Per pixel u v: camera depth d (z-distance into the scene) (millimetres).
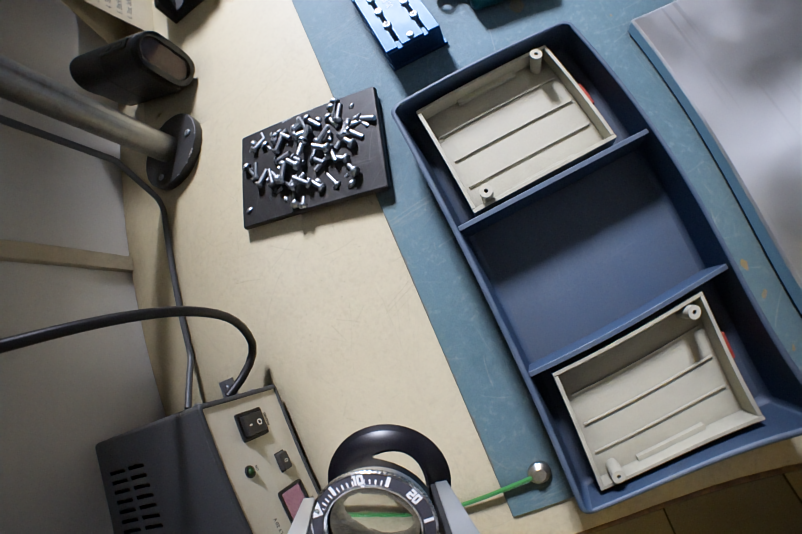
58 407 201
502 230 203
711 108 164
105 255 282
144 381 277
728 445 135
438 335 212
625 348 168
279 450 207
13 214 222
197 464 165
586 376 173
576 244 190
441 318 213
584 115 187
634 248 180
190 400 236
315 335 238
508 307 198
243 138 268
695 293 151
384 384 220
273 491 184
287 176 249
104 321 141
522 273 198
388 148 235
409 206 226
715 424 145
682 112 179
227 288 266
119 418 238
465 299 210
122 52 247
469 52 225
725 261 144
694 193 149
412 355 217
